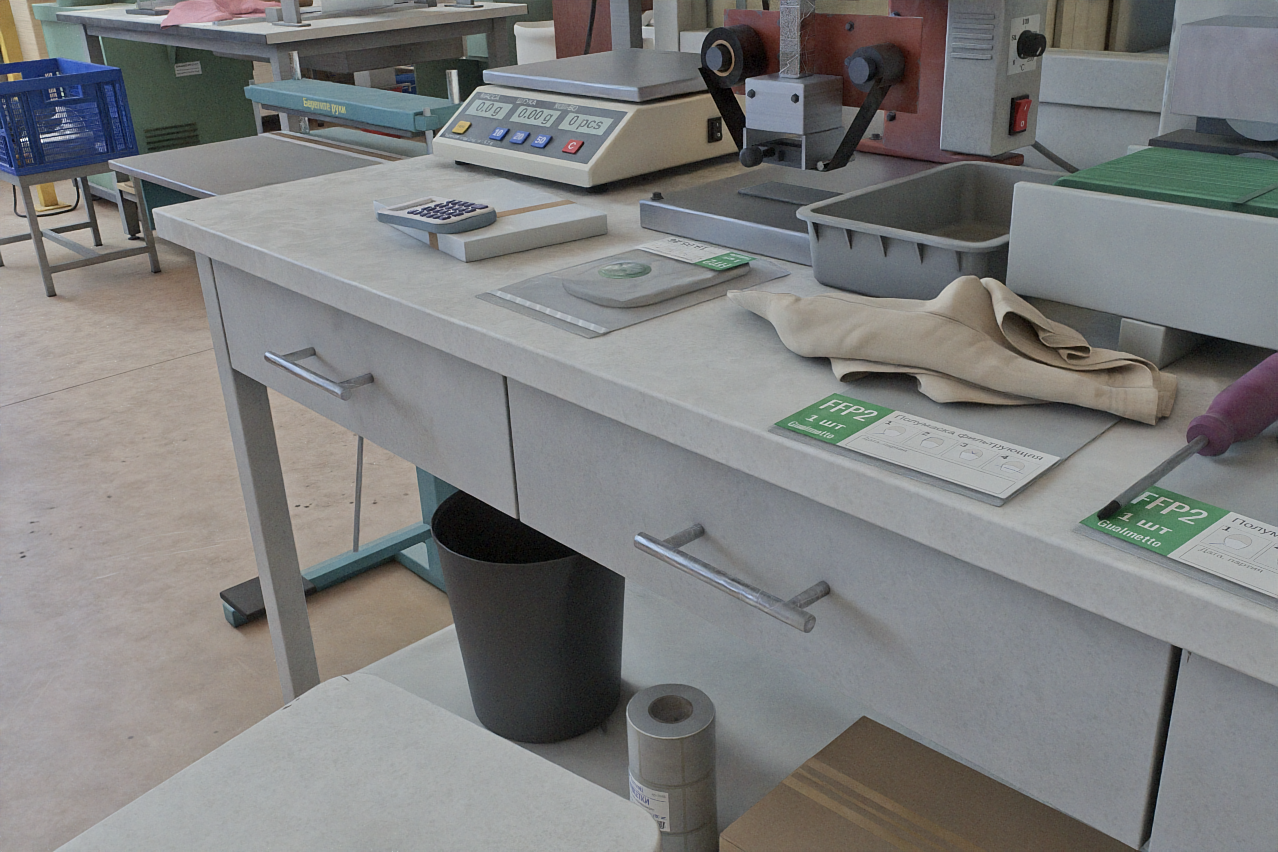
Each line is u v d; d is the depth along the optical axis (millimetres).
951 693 695
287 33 3273
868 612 725
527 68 1472
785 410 731
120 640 2071
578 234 1118
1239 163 806
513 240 1082
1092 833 1065
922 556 679
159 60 4812
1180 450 623
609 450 872
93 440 2877
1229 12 876
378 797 793
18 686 1958
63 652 2044
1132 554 558
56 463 2763
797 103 1052
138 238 4687
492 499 1019
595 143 1283
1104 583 560
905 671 717
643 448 841
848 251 920
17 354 3481
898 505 640
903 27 1015
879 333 749
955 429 688
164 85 4852
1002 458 651
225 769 825
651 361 818
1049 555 578
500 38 3804
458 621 1425
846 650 750
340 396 1077
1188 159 824
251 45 3438
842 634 748
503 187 1251
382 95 1733
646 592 1766
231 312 1318
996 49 1103
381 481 2604
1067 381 697
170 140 4924
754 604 734
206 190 1537
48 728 1852
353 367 1138
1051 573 581
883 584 708
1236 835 584
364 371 1123
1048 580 583
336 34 3370
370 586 2201
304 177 1586
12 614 2164
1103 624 603
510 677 1409
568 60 1529
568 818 767
